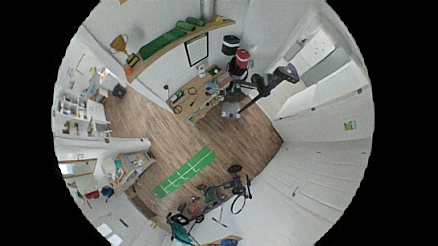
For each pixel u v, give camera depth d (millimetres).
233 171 1325
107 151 551
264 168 1583
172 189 1430
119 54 246
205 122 1710
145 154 1384
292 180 794
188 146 1621
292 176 850
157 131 1640
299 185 622
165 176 1483
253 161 1608
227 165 1584
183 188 1457
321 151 625
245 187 1476
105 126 1503
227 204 1317
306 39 1111
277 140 1696
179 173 1511
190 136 1655
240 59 758
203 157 1591
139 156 1267
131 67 308
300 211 298
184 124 1688
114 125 1588
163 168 1513
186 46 582
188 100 992
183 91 983
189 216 1298
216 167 1571
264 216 611
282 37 502
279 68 358
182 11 288
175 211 1306
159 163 1527
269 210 653
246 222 682
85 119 733
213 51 883
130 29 184
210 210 1366
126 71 267
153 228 891
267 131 1723
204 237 652
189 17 333
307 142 1026
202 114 1561
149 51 304
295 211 353
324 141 660
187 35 356
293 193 579
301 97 1238
